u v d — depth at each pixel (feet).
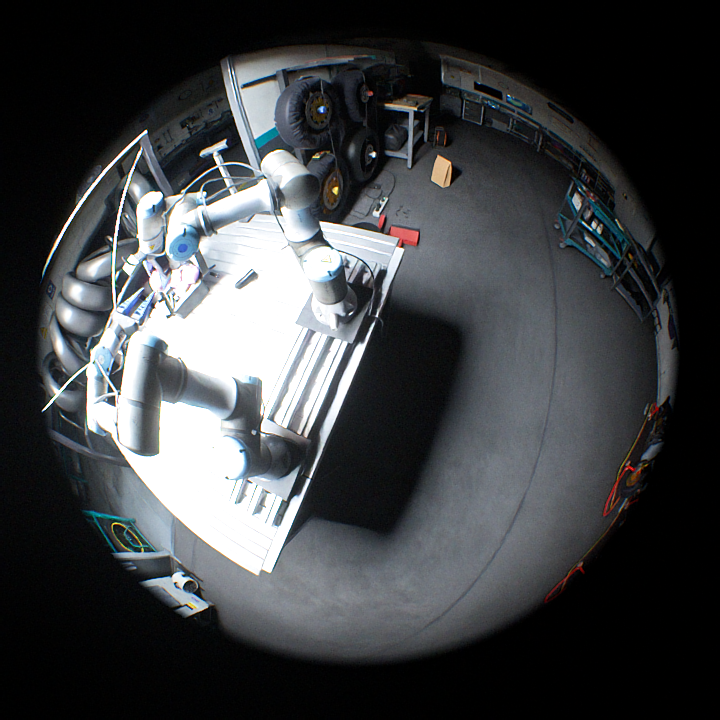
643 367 4.081
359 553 3.768
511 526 3.587
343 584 3.433
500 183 7.494
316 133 3.892
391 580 3.422
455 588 3.073
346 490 4.313
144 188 2.063
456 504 4.014
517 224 6.539
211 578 3.187
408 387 4.969
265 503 1.881
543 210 6.920
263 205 1.159
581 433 4.085
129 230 3.030
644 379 3.878
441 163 6.547
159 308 2.786
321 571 3.599
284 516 1.840
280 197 1.151
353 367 2.311
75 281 1.327
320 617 2.858
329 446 4.652
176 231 0.935
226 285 2.795
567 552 2.378
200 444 2.100
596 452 3.741
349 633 2.424
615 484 2.753
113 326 1.225
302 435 2.027
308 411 2.082
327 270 1.739
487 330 5.281
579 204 4.406
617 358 4.567
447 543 3.686
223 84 5.081
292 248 1.939
